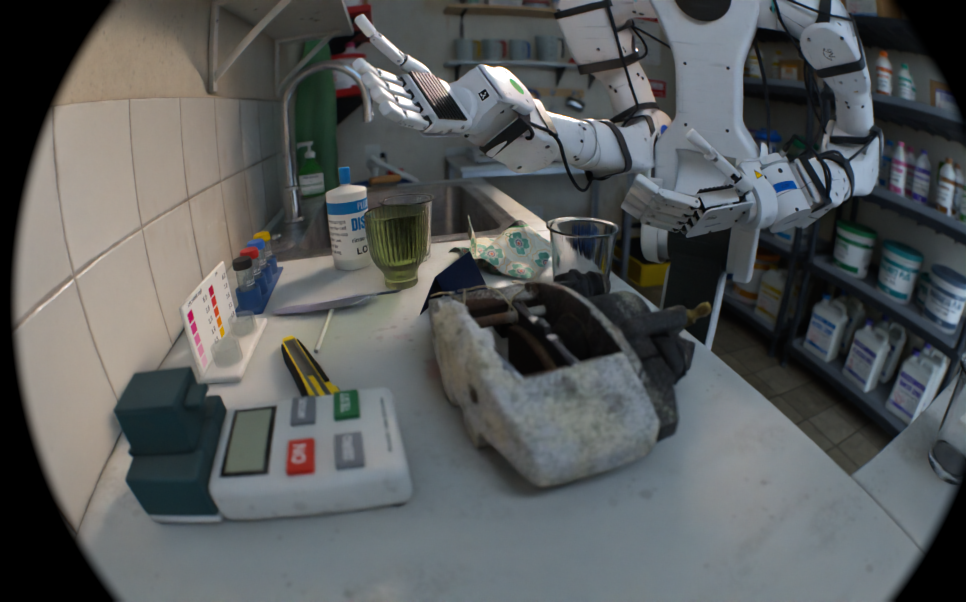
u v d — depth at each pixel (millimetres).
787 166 528
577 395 264
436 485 279
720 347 2148
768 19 504
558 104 2848
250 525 228
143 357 350
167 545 192
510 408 252
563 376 272
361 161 2672
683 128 675
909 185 1208
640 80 743
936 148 1111
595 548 229
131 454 202
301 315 509
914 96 1074
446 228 1292
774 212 517
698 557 212
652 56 2847
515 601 197
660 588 197
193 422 228
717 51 573
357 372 401
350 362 417
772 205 512
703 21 558
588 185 769
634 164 727
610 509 256
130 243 338
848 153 607
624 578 206
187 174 489
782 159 525
